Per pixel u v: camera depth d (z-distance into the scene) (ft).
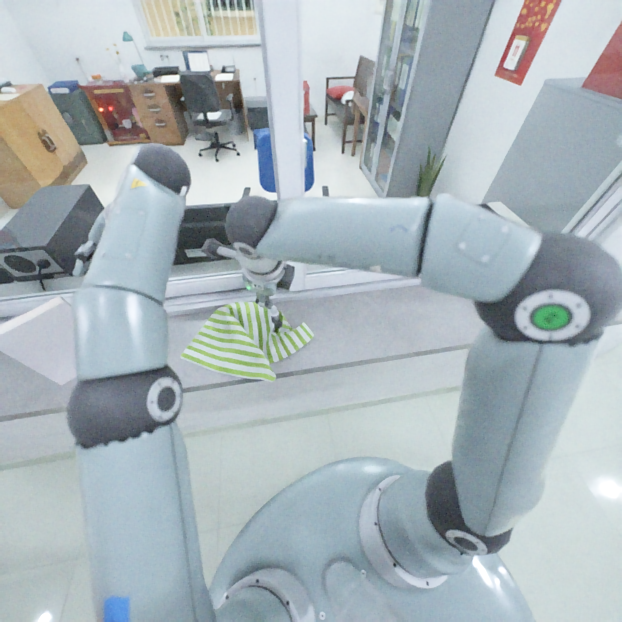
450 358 4.118
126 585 0.716
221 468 4.556
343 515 1.665
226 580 1.486
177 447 0.850
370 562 1.519
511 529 1.127
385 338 2.307
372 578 1.487
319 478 1.809
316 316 2.457
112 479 0.727
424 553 1.261
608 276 0.585
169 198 1.050
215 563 3.818
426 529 1.268
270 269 1.233
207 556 3.864
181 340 2.296
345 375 3.951
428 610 1.414
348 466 1.856
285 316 2.457
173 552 0.783
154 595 0.737
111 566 0.715
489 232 0.654
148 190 0.993
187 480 0.876
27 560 3.840
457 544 1.165
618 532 4.029
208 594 0.905
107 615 0.711
